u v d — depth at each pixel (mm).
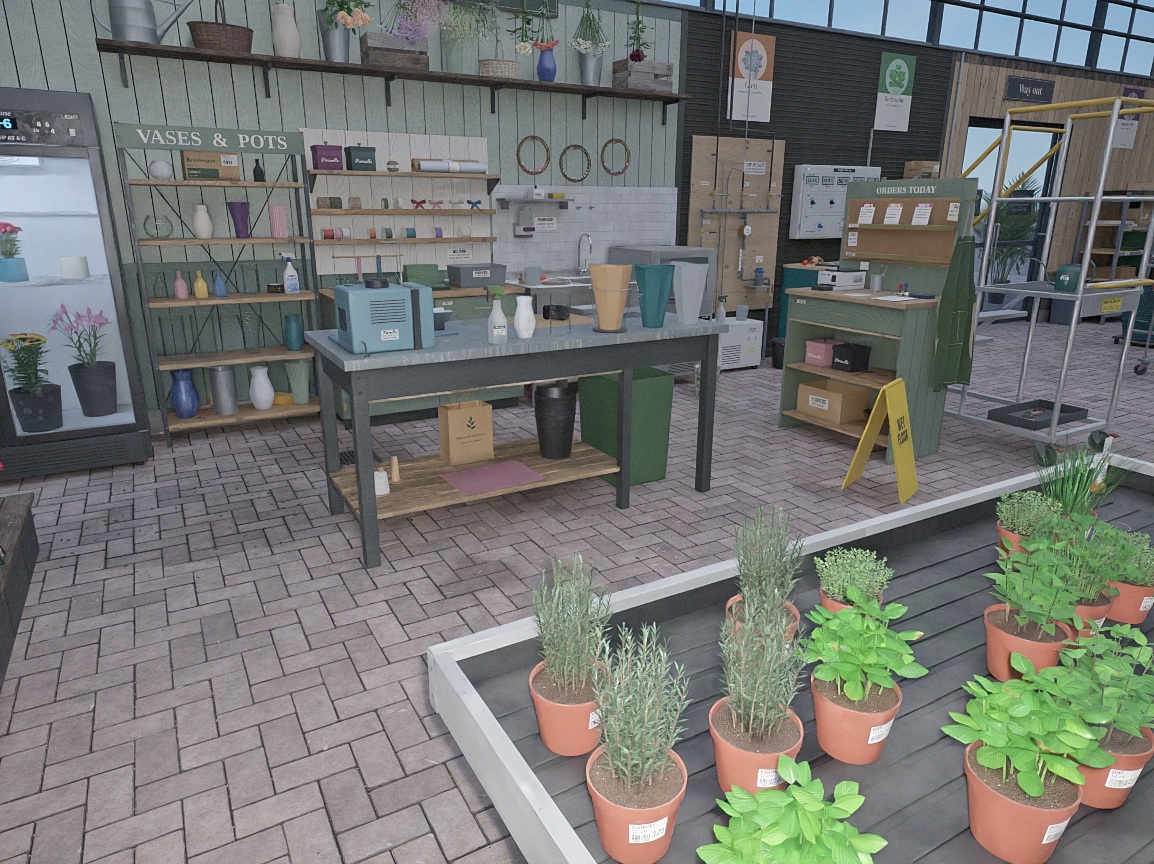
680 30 6165
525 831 906
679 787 883
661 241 6563
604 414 4021
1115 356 7616
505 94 5572
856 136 7418
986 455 4600
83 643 2614
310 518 3650
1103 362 7324
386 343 3000
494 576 3084
